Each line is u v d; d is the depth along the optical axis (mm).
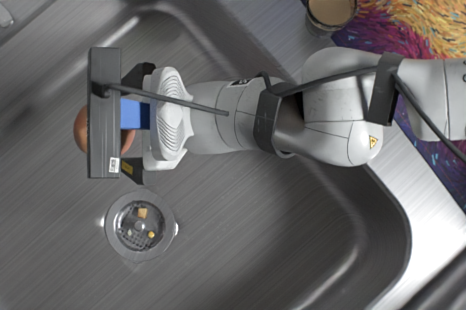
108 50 560
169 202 925
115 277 909
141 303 903
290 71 729
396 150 716
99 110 555
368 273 821
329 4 685
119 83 562
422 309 684
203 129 589
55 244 914
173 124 575
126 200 924
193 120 592
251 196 924
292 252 912
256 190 925
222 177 928
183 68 950
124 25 950
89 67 556
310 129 518
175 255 914
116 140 559
